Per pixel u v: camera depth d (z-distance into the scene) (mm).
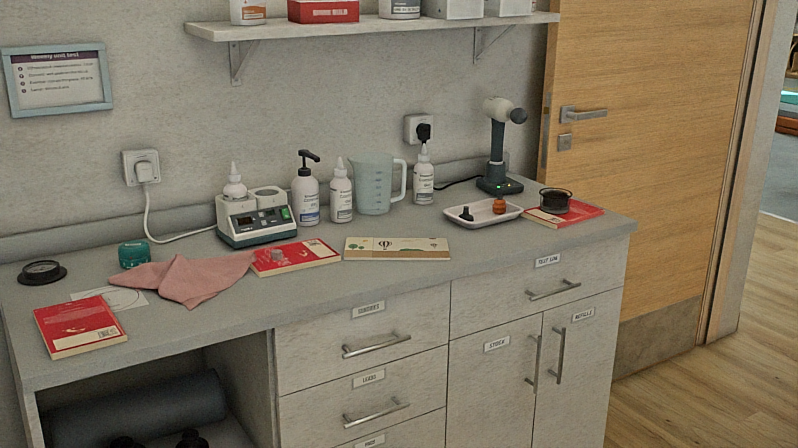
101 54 1661
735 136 2833
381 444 1753
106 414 1653
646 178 2595
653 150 2569
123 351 1324
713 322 3133
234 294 1543
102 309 1448
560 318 1964
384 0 1852
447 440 1874
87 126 1710
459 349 1797
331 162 2082
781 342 3181
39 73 1616
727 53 2621
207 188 1911
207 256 1729
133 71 1726
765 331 3271
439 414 1830
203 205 1886
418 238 1830
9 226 1686
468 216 1944
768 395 2803
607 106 2380
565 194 2005
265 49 1879
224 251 1758
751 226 3074
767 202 4930
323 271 1656
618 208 2565
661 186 2654
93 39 1660
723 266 3041
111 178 1774
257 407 1662
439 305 1717
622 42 2327
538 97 2420
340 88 2026
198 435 1624
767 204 4892
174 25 1744
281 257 1680
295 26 1684
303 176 1886
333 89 2016
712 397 2787
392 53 2079
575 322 1999
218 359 1878
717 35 2562
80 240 1750
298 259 1685
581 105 2317
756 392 2821
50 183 1705
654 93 2481
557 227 1915
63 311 1438
